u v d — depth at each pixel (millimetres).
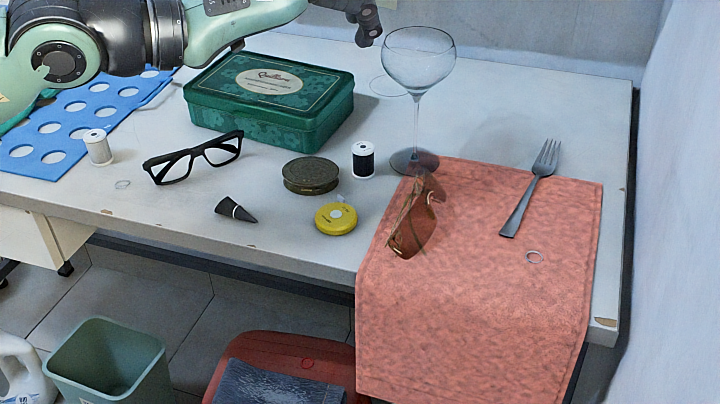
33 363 1500
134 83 1099
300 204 858
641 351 631
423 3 1138
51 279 1909
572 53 1108
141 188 890
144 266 1870
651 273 660
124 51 548
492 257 772
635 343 671
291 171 876
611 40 1074
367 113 1024
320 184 856
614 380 758
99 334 1510
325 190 868
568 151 938
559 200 848
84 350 1490
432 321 757
